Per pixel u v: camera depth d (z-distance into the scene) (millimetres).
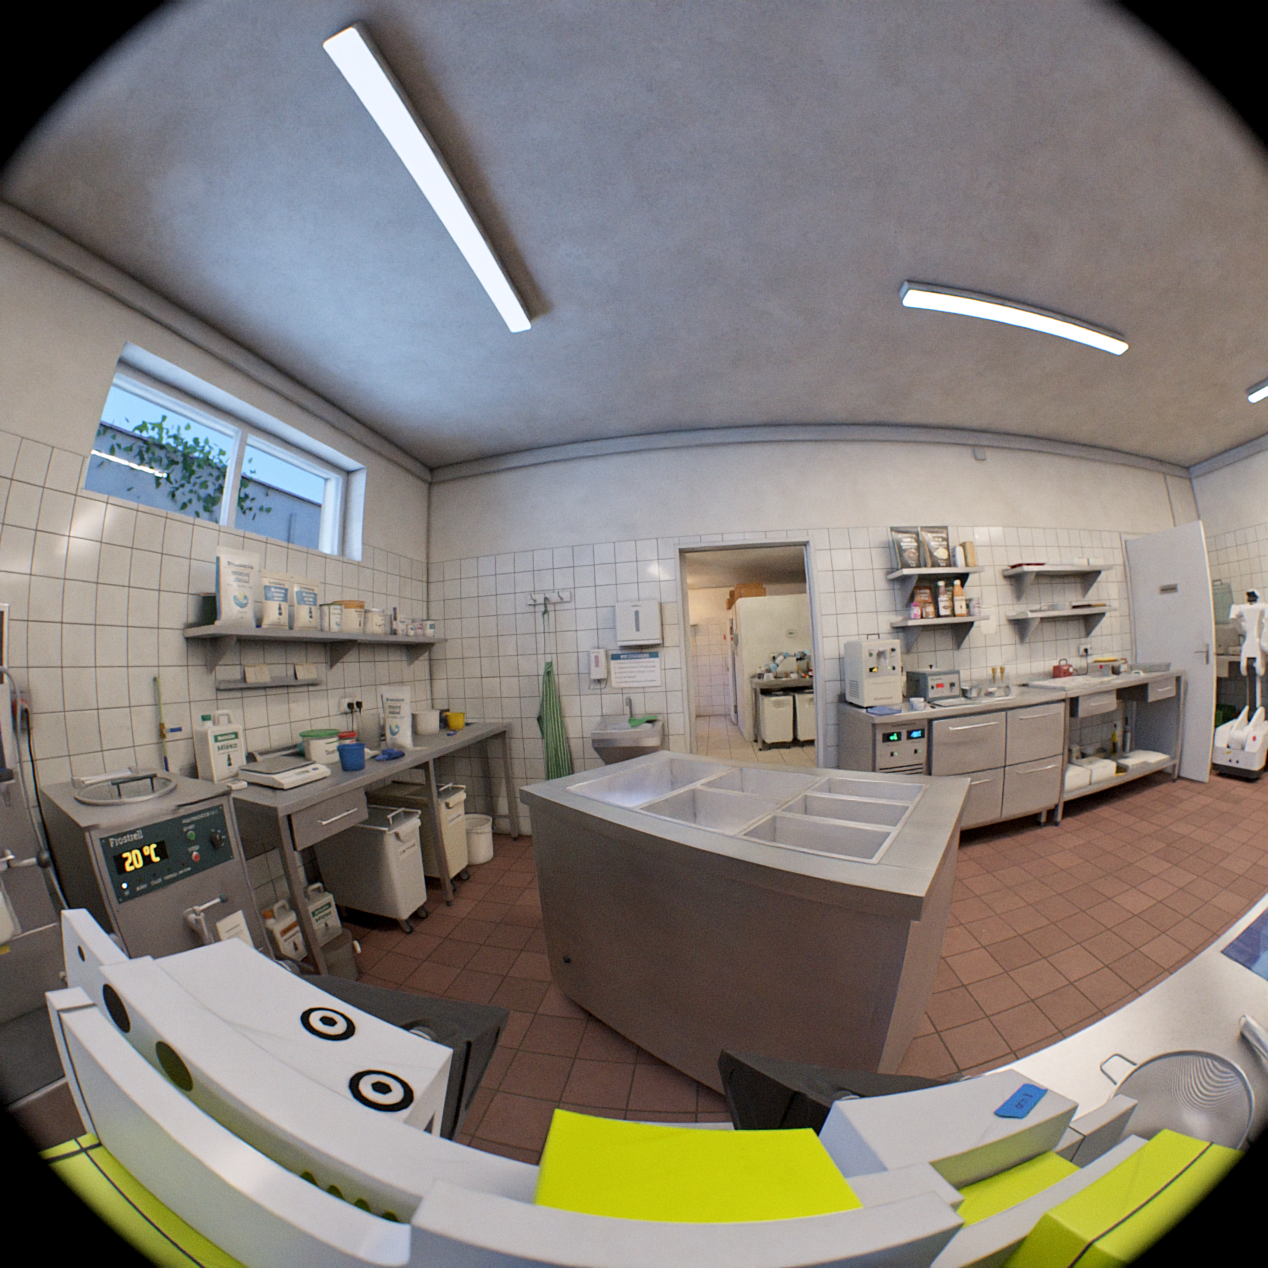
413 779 2953
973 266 1274
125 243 528
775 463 3060
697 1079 911
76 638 795
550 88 682
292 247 1021
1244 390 1024
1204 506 2329
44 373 470
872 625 2941
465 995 1390
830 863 757
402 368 2023
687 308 1823
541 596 3212
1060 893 1436
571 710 3176
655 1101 908
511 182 1036
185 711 1289
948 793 996
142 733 1062
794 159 953
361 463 2528
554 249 1398
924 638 2889
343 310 1471
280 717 1843
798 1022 729
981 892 1701
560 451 3214
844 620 2967
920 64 447
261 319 1324
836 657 2967
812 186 1063
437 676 3314
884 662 2452
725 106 767
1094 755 2383
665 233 1351
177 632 1276
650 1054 1116
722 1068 89
